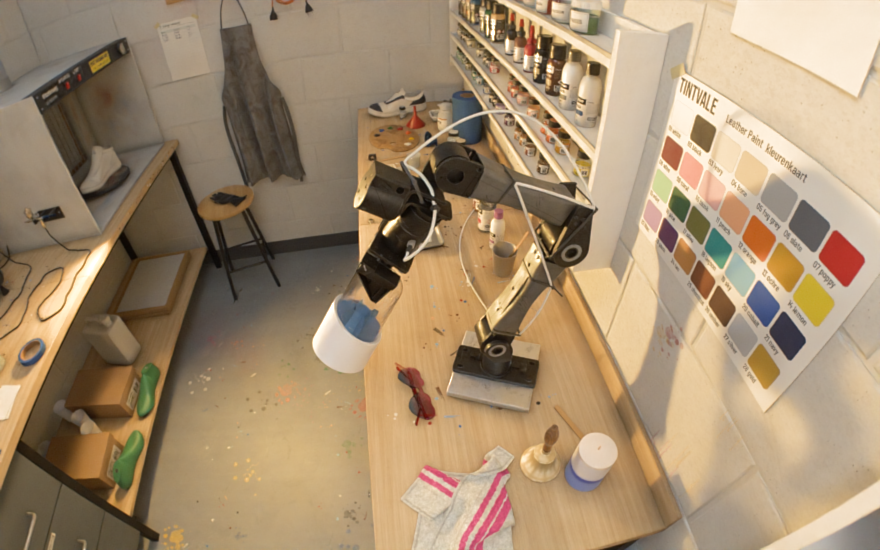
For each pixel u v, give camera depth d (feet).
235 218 8.369
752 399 1.675
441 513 2.533
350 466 5.793
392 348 3.496
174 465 5.762
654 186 2.282
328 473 5.722
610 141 2.283
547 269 2.457
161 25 5.582
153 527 5.074
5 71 4.274
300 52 6.356
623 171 2.435
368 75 6.801
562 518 2.482
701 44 1.658
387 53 6.589
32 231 4.661
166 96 6.417
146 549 4.845
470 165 1.948
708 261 1.907
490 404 3.083
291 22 5.992
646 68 1.985
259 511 5.321
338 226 8.883
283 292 8.279
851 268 1.112
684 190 2.015
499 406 3.068
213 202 7.222
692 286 2.061
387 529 2.494
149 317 7.114
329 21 6.079
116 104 6.095
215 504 5.368
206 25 5.763
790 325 1.421
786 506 1.436
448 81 7.047
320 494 5.506
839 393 1.196
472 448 2.864
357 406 6.476
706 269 1.930
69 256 4.655
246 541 5.022
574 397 3.096
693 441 2.148
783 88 1.274
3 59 4.568
